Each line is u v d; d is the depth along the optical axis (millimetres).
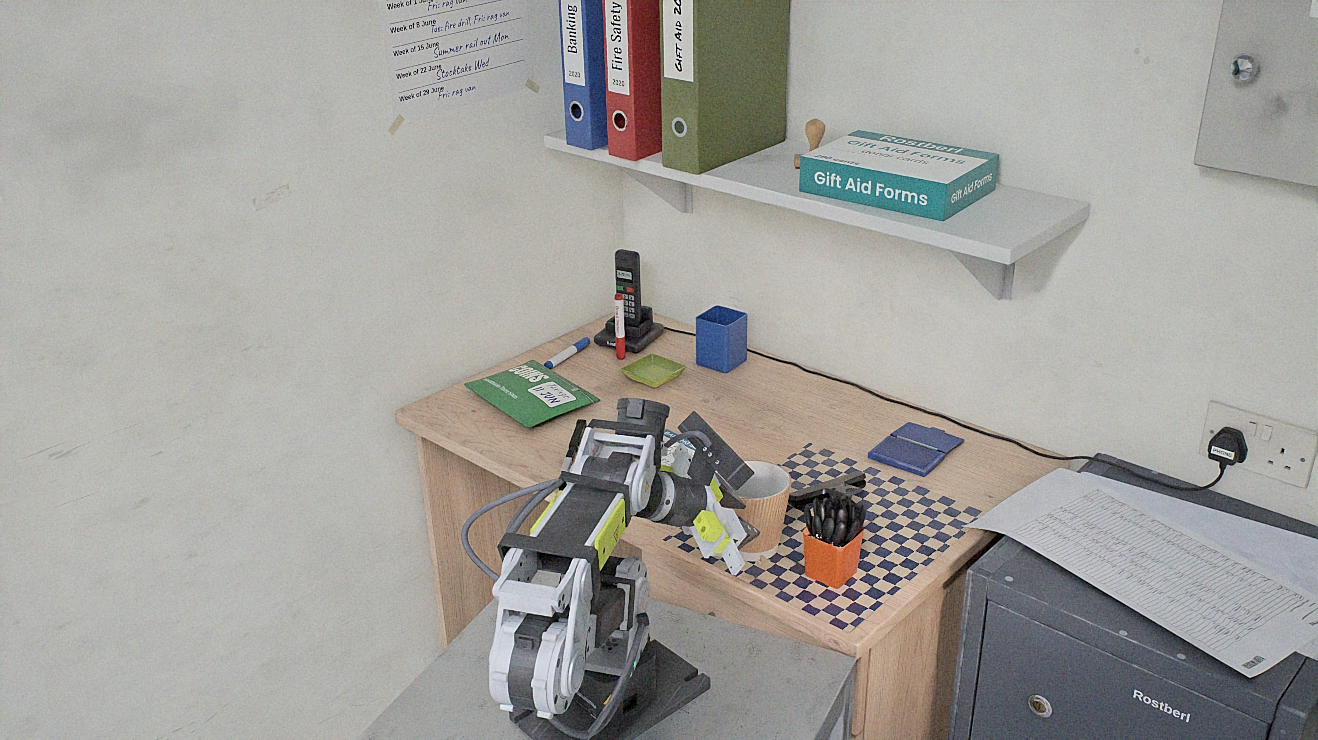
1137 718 1487
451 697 1430
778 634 1643
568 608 1172
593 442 1351
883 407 2050
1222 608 1499
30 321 1589
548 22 2105
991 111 1782
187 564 1877
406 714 1406
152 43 1602
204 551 1894
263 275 1829
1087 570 1575
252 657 2026
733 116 1908
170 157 1666
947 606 1710
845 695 1461
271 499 1961
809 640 1604
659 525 1747
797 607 1571
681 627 1537
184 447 1814
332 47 1804
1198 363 1702
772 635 1519
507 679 1109
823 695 1419
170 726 1942
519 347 2286
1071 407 1864
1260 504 1713
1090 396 1836
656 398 2098
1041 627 1538
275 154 1785
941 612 1700
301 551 2038
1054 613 1515
